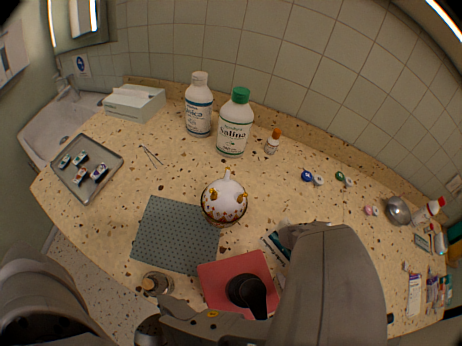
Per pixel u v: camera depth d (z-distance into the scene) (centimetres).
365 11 15.9
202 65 41.9
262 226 33.9
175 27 33.3
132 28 34.2
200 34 34.2
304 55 31.3
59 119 64.9
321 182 41.0
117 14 29.3
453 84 11.7
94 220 28.1
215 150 43.3
